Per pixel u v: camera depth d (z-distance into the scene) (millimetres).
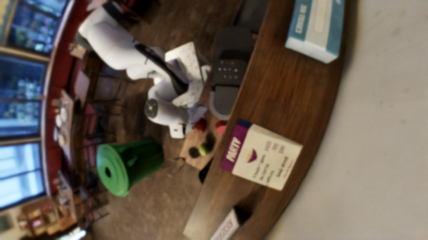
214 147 746
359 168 122
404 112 78
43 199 1634
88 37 317
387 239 51
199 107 618
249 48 433
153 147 1700
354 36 198
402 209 52
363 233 74
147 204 1924
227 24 1591
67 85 1932
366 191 96
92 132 1693
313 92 250
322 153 228
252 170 278
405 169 63
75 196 2170
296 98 260
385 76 112
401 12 83
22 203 1212
